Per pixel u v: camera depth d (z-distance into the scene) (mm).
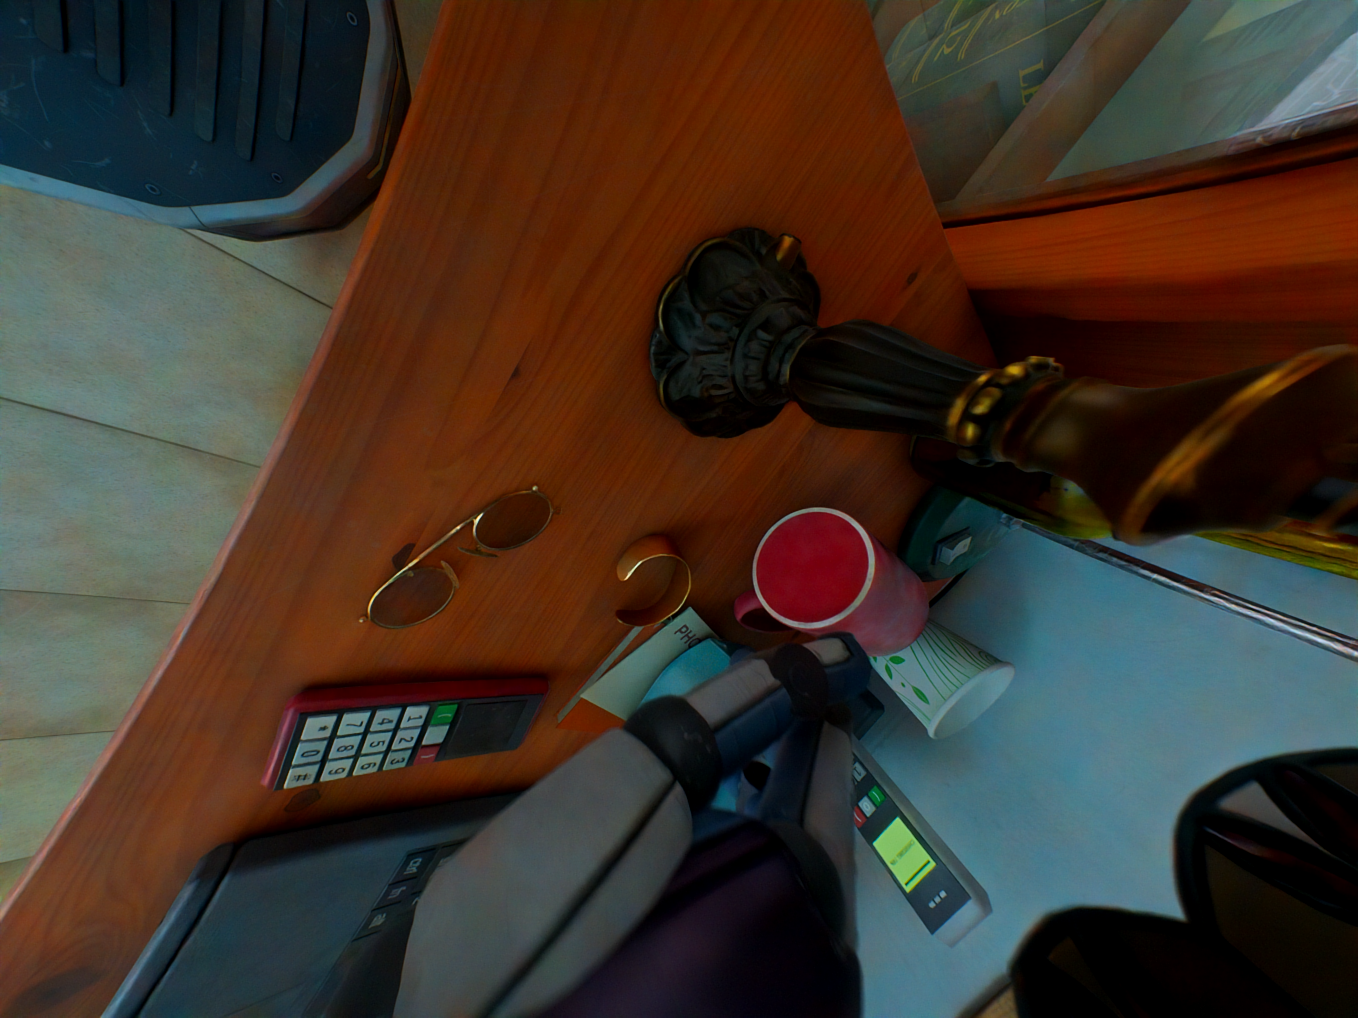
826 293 206
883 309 227
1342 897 99
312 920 247
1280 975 91
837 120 170
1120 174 218
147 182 420
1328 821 106
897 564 249
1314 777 109
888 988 401
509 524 195
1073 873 347
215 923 217
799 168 172
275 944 243
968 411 98
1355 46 177
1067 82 281
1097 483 80
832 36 156
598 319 167
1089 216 219
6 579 711
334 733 196
